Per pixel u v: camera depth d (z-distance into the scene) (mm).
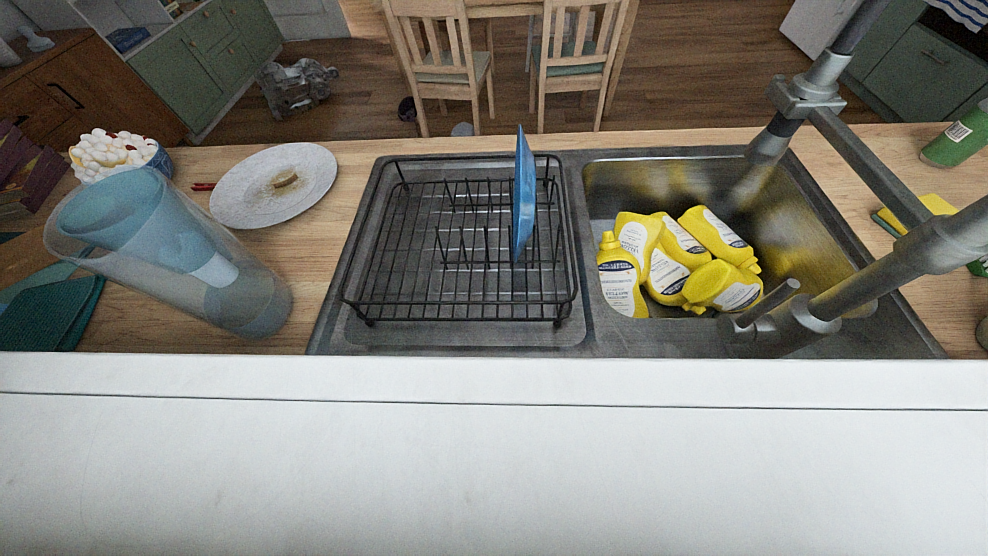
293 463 211
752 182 694
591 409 219
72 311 528
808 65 2529
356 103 2587
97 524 198
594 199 762
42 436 229
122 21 2113
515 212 559
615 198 758
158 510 200
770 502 186
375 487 201
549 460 204
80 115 1632
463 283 531
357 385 237
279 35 3129
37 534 196
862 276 277
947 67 1729
